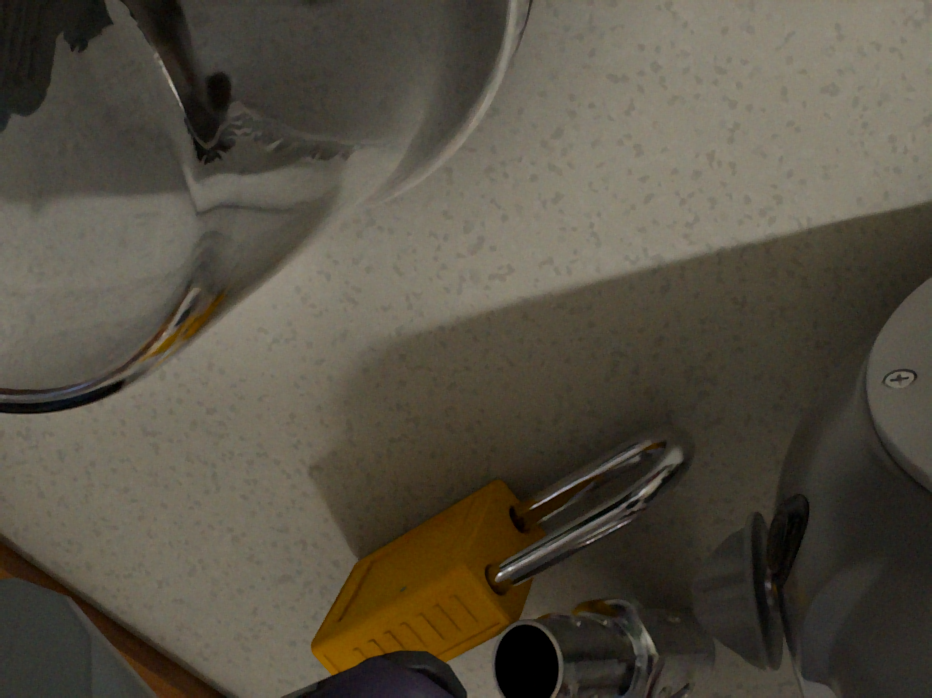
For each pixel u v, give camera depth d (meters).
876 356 0.214
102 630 0.352
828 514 0.199
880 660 0.184
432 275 0.293
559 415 0.301
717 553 0.241
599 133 0.271
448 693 0.117
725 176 0.269
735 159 0.267
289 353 0.309
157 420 0.325
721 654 0.320
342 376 0.308
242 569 0.339
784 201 0.269
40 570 0.355
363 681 0.114
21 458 0.340
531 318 0.292
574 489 0.297
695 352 0.287
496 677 0.279
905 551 0.182
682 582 0.313
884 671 0.183
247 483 0.327
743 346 0.284
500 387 0.301
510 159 0.277
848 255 0.271
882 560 0.185
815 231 0.270
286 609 0.342
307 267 0.298
